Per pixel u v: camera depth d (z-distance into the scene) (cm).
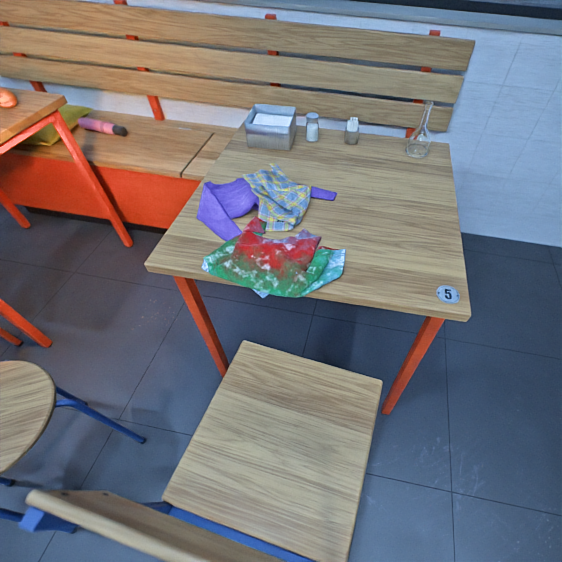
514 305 162.3
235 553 42.5
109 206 157.1
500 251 185.5
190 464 73.6
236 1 129.6
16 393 82.9
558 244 188.9
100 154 150.8
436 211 87.8
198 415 124.6
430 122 146.4
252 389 84.7
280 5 128.0
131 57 148.8
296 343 145.0
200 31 136.0
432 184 95.4
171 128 167.8
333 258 75.5
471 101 142.0
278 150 103.8
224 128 169.8
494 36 124.2
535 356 145.3
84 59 153.4
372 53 130.8
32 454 114.5
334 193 90.3
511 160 157.9
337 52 132.7
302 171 97.1
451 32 125.6
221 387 84.7
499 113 143.5
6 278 161.3
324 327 150.6
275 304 157.5
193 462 73.9
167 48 143.2
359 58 132.9
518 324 155.4
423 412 128.3
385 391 133.0
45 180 164.9
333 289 70.2
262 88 148.6
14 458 74.1
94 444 117.2
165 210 165.4
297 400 83.3
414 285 71.7
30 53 155.9
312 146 106.1
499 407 130.6
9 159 158.6
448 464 117.3
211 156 153.1
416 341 86.3
